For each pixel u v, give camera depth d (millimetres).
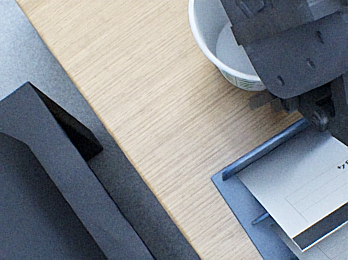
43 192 763
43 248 596
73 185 869
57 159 874
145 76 553
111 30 558
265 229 532
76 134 1077
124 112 551
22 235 561
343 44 313
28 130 880
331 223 415
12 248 510
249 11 370
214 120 546
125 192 1287
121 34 557
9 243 512
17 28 1330
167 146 546
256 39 367
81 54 557
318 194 450
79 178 870
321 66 335
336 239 454
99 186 868
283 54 358
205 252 536
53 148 876
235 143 544
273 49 364
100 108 552
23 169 746
